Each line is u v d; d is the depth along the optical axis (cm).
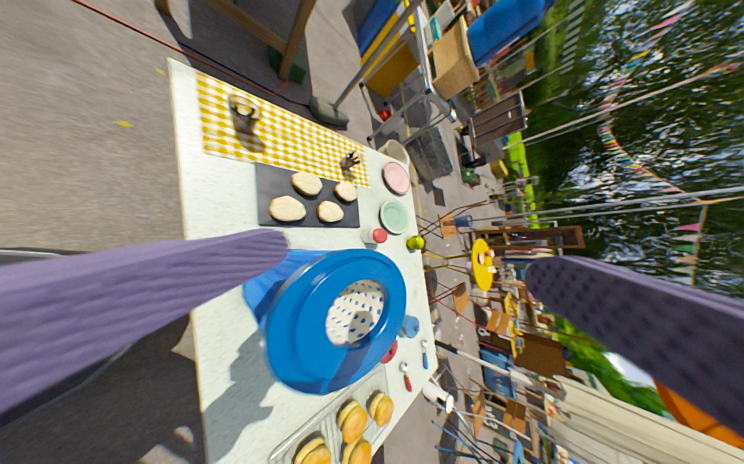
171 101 77.9
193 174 26.1
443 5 112.9
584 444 674.1
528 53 536.2
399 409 50.7
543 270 5.9
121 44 69.9
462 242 331.6
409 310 60.2
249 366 27.9
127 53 70.7
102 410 57.4
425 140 204.8
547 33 544.2
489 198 576.3
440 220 160.8
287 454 30.0
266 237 6.8
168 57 79.0
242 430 26.4
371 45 165.1
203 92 28.1
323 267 14.9
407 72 170.3
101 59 66.0
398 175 65.1
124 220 65.1
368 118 176.4
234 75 96.8
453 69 107.5
